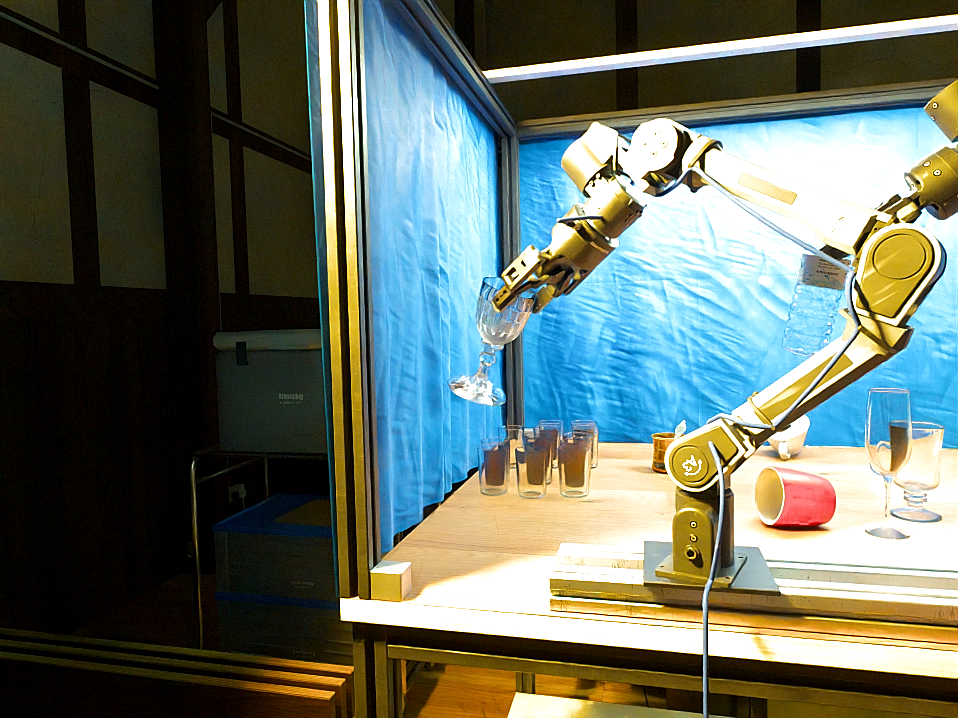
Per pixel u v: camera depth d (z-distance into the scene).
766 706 1.899
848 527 1.026
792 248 1.642
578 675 0.753
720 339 1.695
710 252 1.689
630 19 4.398
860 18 4.078
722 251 1.680
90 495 2.848
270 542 2.103
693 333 1.716
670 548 0.820
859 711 1.837
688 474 0.732
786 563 0.778
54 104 2.693
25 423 2.554
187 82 3.214
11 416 2.498
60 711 1.609
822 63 4.143
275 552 2.101
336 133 0.782
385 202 1.000
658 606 0.729
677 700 1.969
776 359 1.662
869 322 0.621
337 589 0.812
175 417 3.340
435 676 2.344
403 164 1.089
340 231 0.789
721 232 1.678
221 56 3.769
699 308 1.708
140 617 2.882
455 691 2.246
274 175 4.299
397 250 1.065
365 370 0.795
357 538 0.799
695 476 0.727
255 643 2.137
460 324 1.385
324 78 0.774
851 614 0.687
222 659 1.616
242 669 1.557
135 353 3.110
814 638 0.680
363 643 0.817
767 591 0.689
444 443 1.288
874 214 0.626
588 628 0.737
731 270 1.675
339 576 0.809
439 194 1.281
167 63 3.230
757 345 1.670
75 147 2.787
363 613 0.803
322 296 0.796
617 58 1.355
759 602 0.702
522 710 1.726
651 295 1.724
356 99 0.778
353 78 0.770
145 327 3.175
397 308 1.060
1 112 2.469
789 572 0.765
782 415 0.676
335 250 0.784
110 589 2.949
